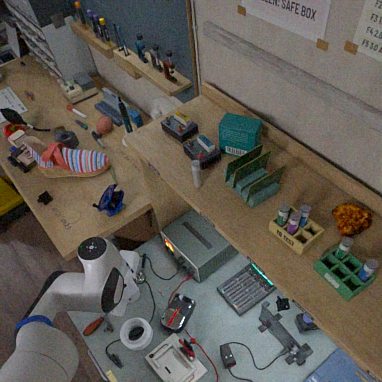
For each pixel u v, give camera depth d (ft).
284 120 2.394
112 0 3.241
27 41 5.275
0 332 6.234
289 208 1.874
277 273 1.923
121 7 3.182
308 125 2.239
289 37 1.955
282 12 1.891
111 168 3.917
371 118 1.784
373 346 1.670
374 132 1.875
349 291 1.726
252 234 2.076
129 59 3.454
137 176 3.812
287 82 2.166
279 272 1.925
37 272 6.843
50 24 4.167
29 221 7.566
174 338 3.161
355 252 1.948
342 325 1.737
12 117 4.014
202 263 3.221
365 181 2.131
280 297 3.333
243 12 2.112
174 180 2.368
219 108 2.733
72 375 1.878
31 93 4.864
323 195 2.182
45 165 3.730
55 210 3.659
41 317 2.101
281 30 1.971
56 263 6.915
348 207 2.044
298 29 1.873
